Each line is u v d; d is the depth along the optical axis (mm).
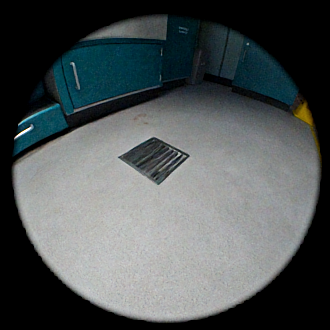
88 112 783
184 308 257
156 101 1111
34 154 571
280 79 1154
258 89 1352
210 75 1853
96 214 405
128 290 278
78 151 605
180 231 389
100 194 456
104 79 709
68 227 366
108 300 256
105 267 308
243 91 1506
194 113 989
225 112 1059
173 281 299
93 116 822
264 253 349
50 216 381
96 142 661
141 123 825
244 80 1390
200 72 1578
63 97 592
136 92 939
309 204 474
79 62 559
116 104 913
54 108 583
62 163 544
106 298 258
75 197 439
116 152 617
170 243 364
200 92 1412
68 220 381
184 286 292
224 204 463
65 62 507
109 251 336
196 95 1318
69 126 730
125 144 664
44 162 540
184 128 817
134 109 968
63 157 570
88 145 641
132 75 837
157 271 313
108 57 656
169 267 321
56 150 601
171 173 548
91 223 383
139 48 765
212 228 400
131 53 745
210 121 914
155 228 390
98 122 805
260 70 1233
